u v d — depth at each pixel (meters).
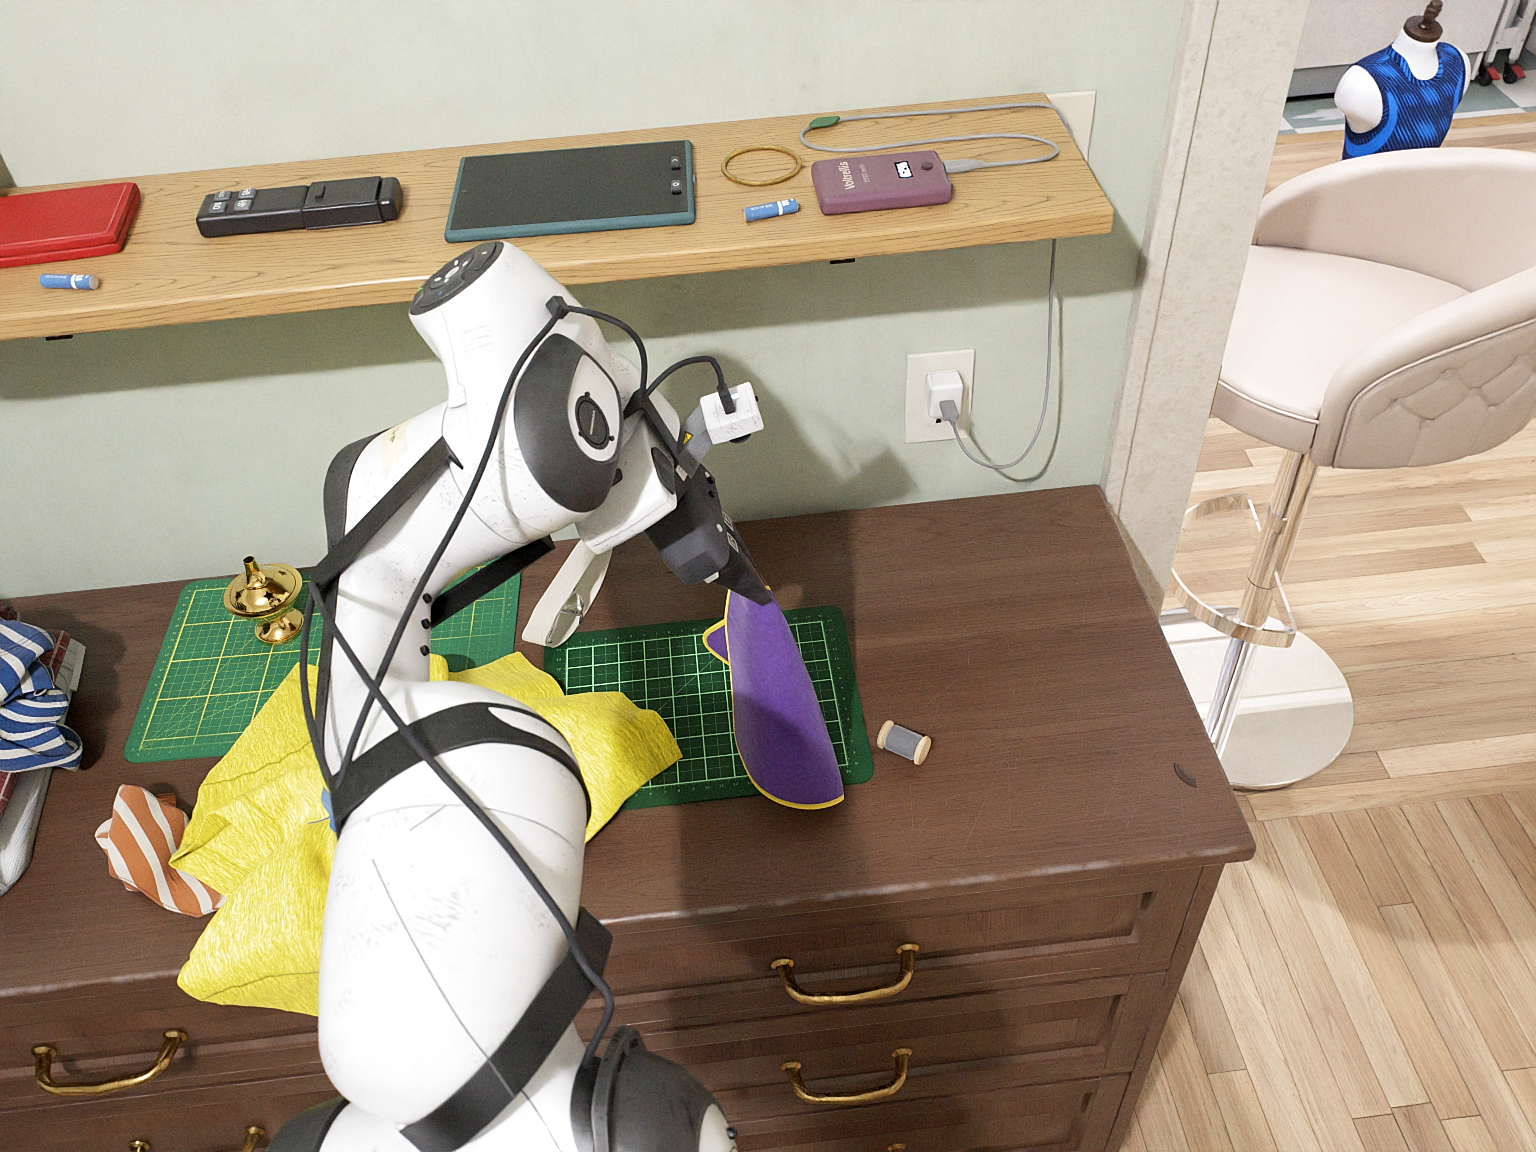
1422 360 1.507
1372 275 1.796
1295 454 1.869
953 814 1.110
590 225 0.970
